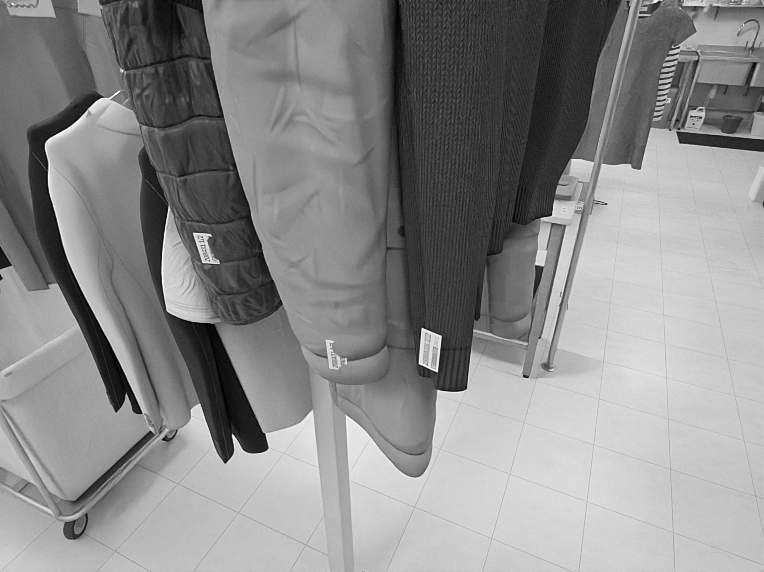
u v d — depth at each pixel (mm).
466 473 2010
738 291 3175
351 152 442
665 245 3714
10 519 1836
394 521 1833
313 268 516
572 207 2064
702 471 2021
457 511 1868
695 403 2342
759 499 1913
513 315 959
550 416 2271
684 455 2088
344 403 790
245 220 613
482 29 381
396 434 681
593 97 3249
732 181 4874
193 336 869
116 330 964
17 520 1833
